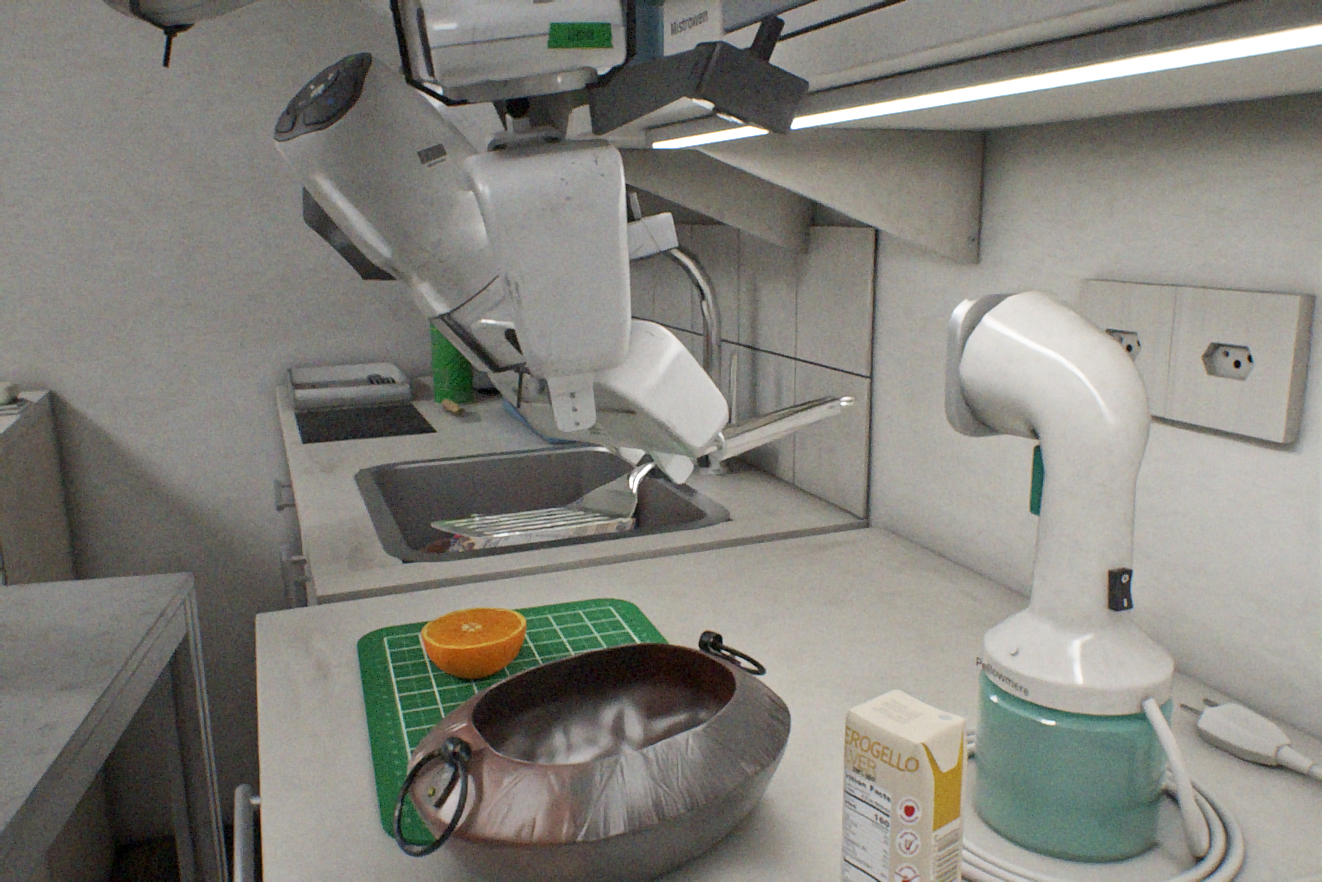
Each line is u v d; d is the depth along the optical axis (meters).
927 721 0.437
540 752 0.561
